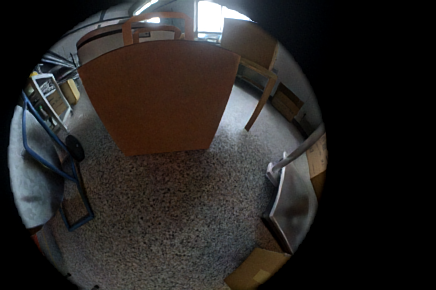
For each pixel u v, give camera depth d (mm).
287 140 483
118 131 304
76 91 1056
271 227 179
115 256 203
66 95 793
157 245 251
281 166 232
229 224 269
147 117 276
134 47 97
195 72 160
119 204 333
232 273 116
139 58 123
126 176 394
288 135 527
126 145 374
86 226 258
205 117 285
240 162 403
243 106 689
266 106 826
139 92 201
